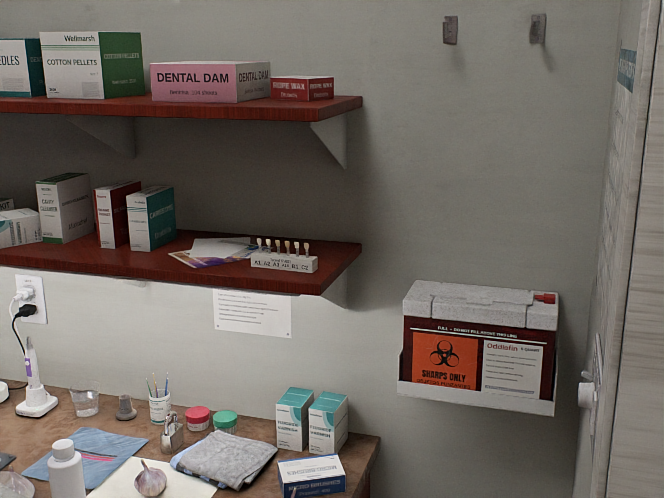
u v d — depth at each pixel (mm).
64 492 1108
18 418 1523
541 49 1164
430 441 1413
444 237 1295
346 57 1261
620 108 940
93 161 1472
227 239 1371
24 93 1263
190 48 1344
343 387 1439
